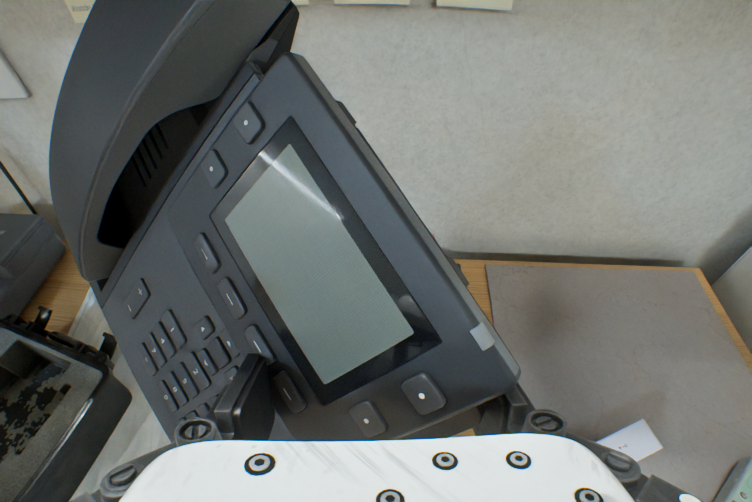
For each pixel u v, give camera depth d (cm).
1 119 48.2
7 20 38.2
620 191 52.2
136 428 41.5
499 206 56.1
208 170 13.7
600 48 38.0
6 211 63.0
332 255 12.0
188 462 6.9
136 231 18.8
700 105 41.3
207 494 6.1
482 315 10.7
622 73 39.8
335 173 11.5
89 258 18.9
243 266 13.9
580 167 49.9
